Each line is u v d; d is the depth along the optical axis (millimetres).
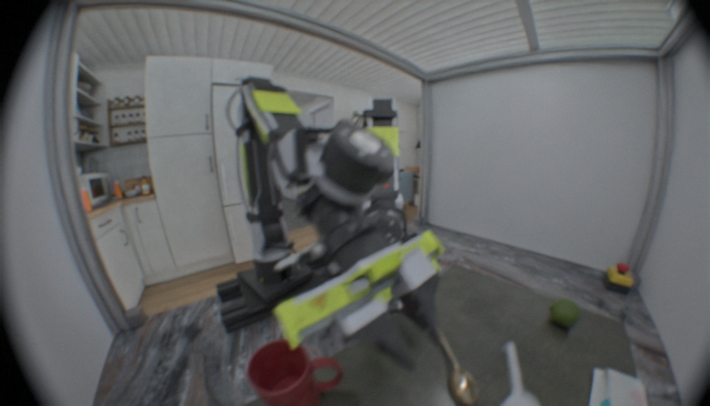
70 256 169
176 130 1292
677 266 183
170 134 1265
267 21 364
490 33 1328
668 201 249
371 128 417
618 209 403
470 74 689
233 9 292
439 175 917
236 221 1778
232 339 314
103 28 541
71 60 117
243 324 346
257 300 376
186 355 254
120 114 1174
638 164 335
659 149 263
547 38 1158
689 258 151
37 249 95
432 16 1236
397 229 295
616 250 417
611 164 402
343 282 161
